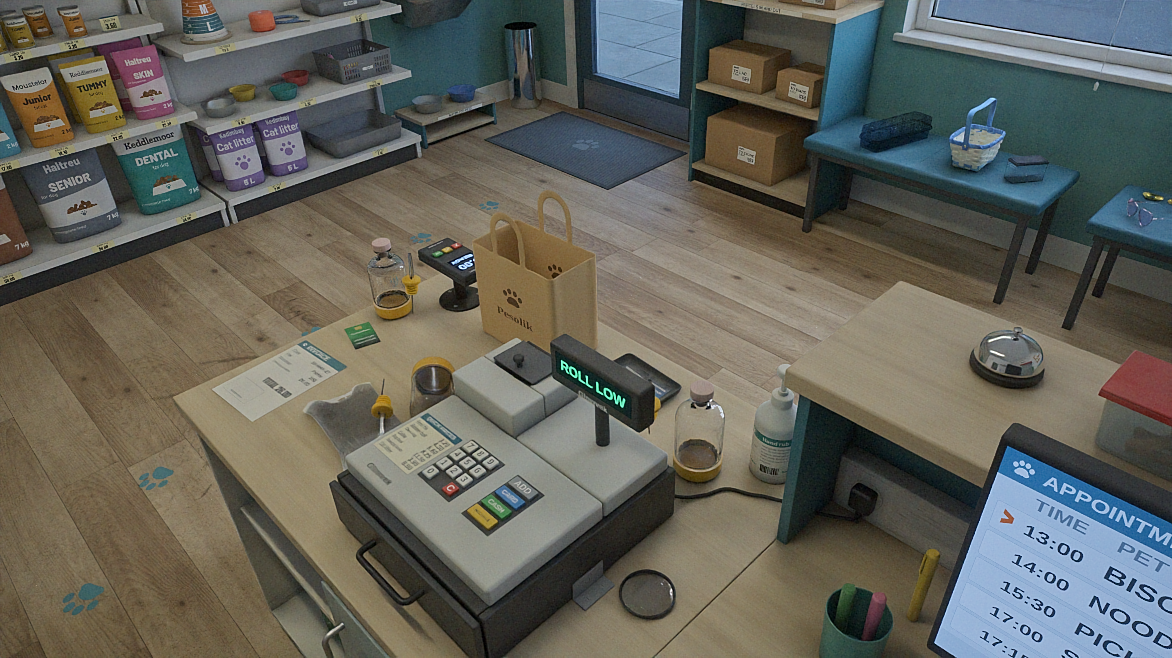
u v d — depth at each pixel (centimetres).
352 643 123.4
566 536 106.1
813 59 364.6
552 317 147.6
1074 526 67.0
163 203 362.4
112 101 328.3
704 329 297.5
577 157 432.8
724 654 105.0
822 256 338.7
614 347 161.6
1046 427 92.1
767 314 304.3
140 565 215.4
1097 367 100.8
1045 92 303.1
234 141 371.9
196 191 372.0
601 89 475.5
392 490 112.7
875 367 102.2
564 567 107.4
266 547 181.8
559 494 111.1
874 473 117.3
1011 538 72.1
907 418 94.1
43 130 315.0
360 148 414.9
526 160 432.9
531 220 374.6
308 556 121.2
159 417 265.8
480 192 401.5
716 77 372.1
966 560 76.9
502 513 107.7
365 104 444.2
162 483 240.4
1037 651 75.3
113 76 341.7
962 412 94.7
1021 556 72.1
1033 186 287.9
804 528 121.8
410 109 458.3
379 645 111.8
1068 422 92.7
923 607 109.8
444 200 395.3
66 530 226.5
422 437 121.5
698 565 116.8
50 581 212.0
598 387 110.7
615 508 112.5
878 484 117.5
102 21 318.9
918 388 98.5
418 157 439.8
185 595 207.0
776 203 374.1
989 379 98.7
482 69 494.5
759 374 274.5
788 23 366.1
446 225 373.1
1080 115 297.8
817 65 353.1
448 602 101.6
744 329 296.7
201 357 293.0
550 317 147.7
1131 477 63.9
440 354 161.5
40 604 206.1
